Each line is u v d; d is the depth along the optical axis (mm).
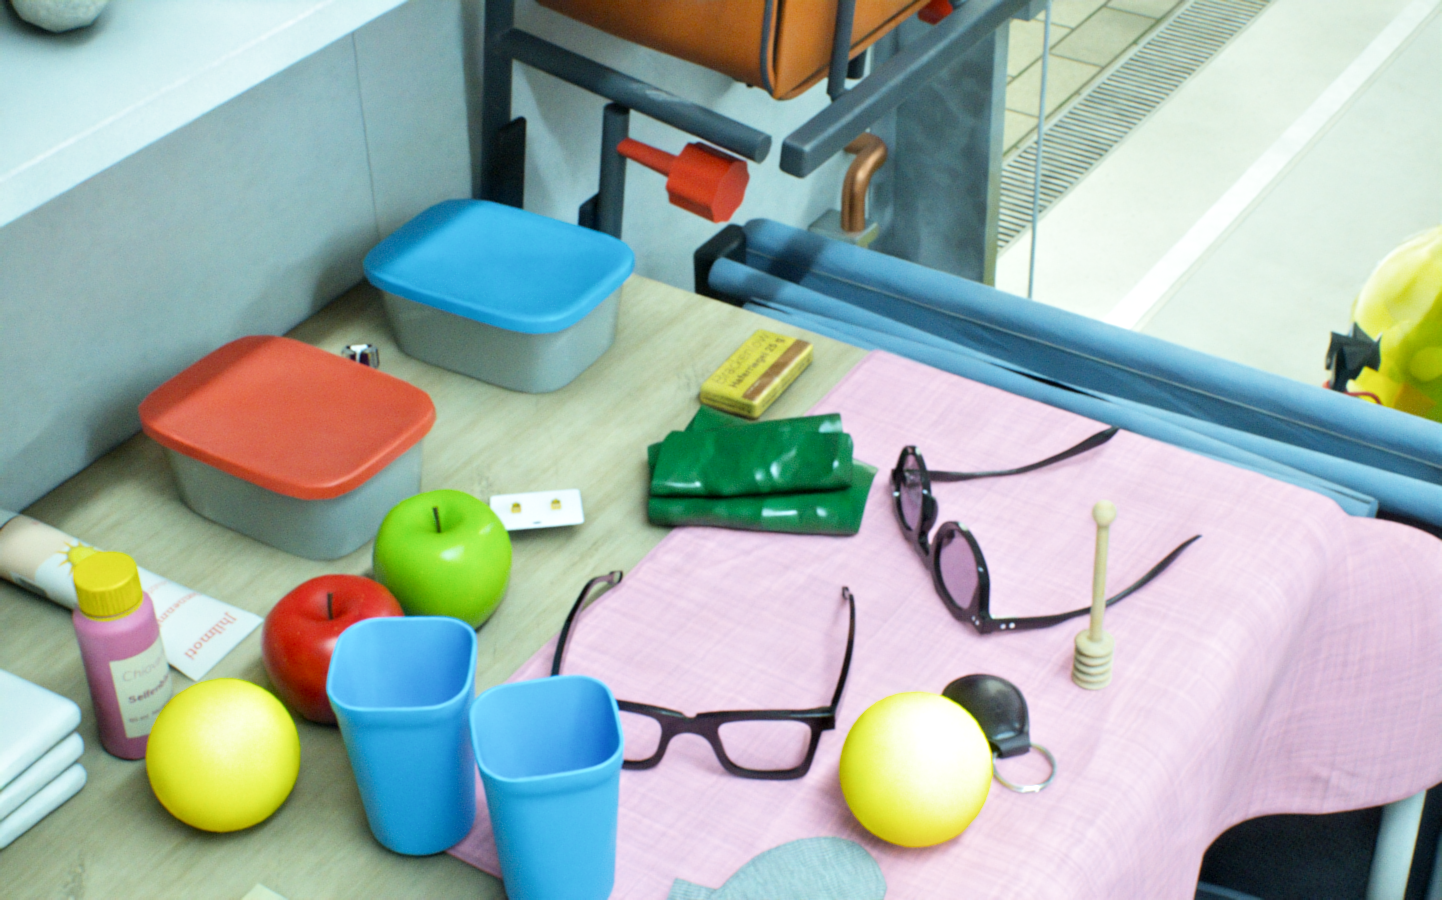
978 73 2016
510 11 1483
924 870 1060
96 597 1077
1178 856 1149
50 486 1326
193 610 1210
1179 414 1615
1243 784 1340
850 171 1986
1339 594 1293
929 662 1182
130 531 1286
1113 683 1166
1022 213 3180
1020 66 3543
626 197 1753
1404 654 1344
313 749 1138
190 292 1375
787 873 1056
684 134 1796
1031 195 3217
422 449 1346
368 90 1457
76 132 896
